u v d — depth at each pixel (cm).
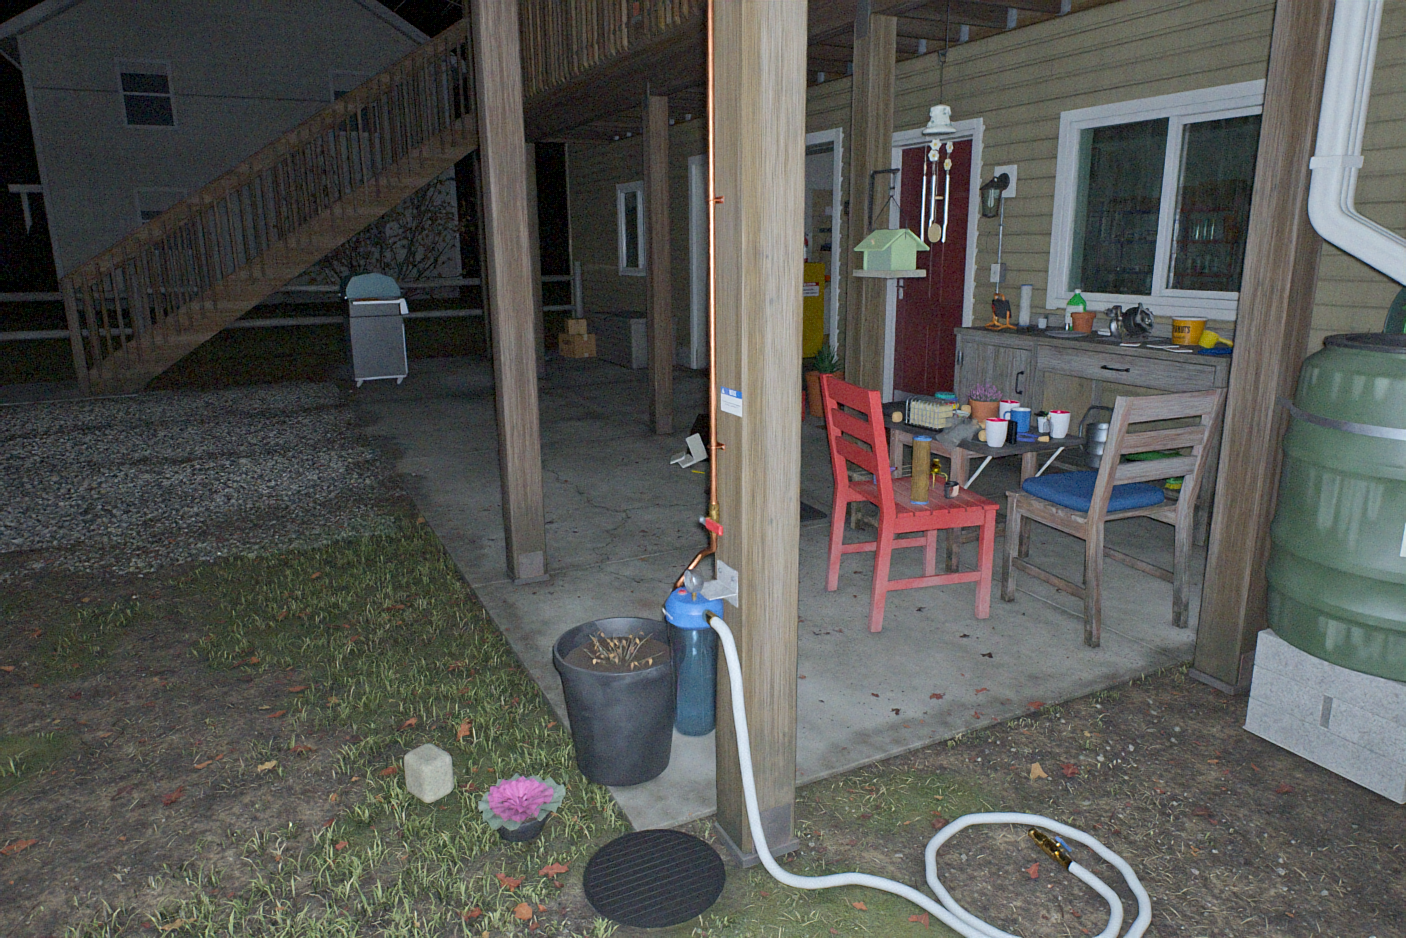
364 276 862.7
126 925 188.8
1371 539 218.1
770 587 190.9
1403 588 215.5
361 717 270.8
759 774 199.9
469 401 807.1
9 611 353.3
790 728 201.2
